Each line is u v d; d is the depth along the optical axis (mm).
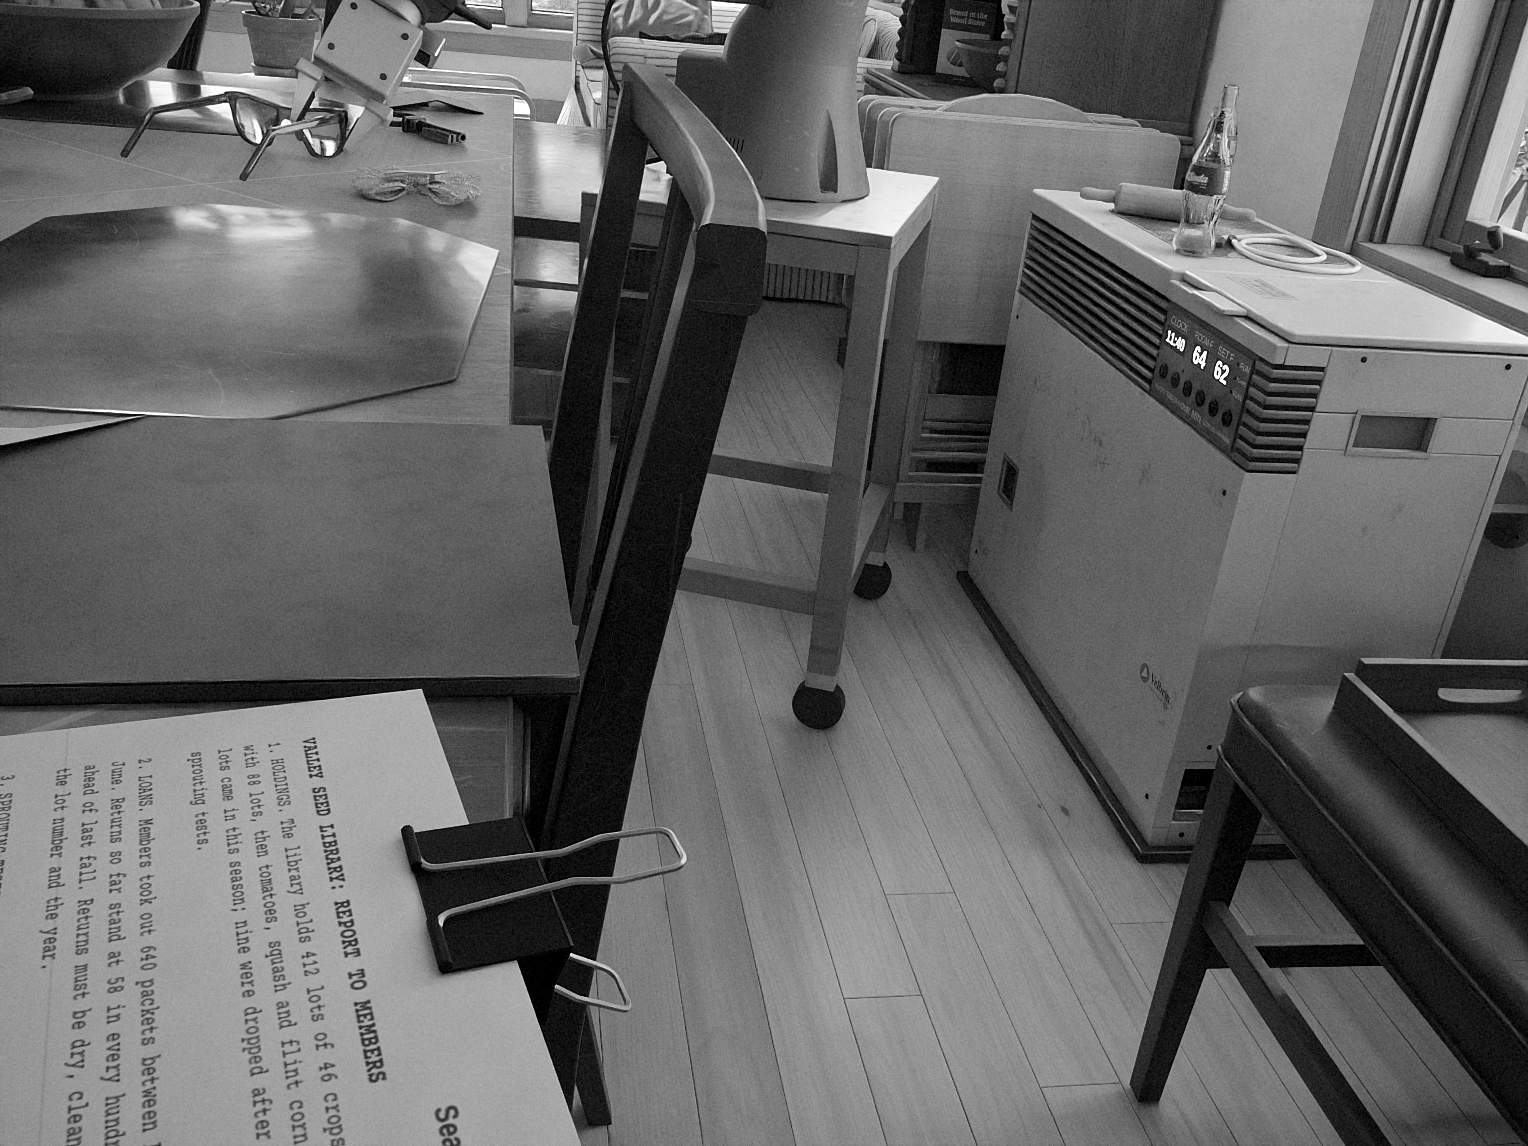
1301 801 1047
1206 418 1558
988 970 1493
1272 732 1095
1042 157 2222
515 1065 279
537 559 536
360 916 315
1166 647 1644
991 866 1647
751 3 1649
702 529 2461
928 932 1527
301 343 767
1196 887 1220
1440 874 926
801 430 2988
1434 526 1545
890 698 1983
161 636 456
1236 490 1492
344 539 535
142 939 301
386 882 326
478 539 547
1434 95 1989
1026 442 2097
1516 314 1740
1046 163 2227
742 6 5618
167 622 465
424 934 311
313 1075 272
